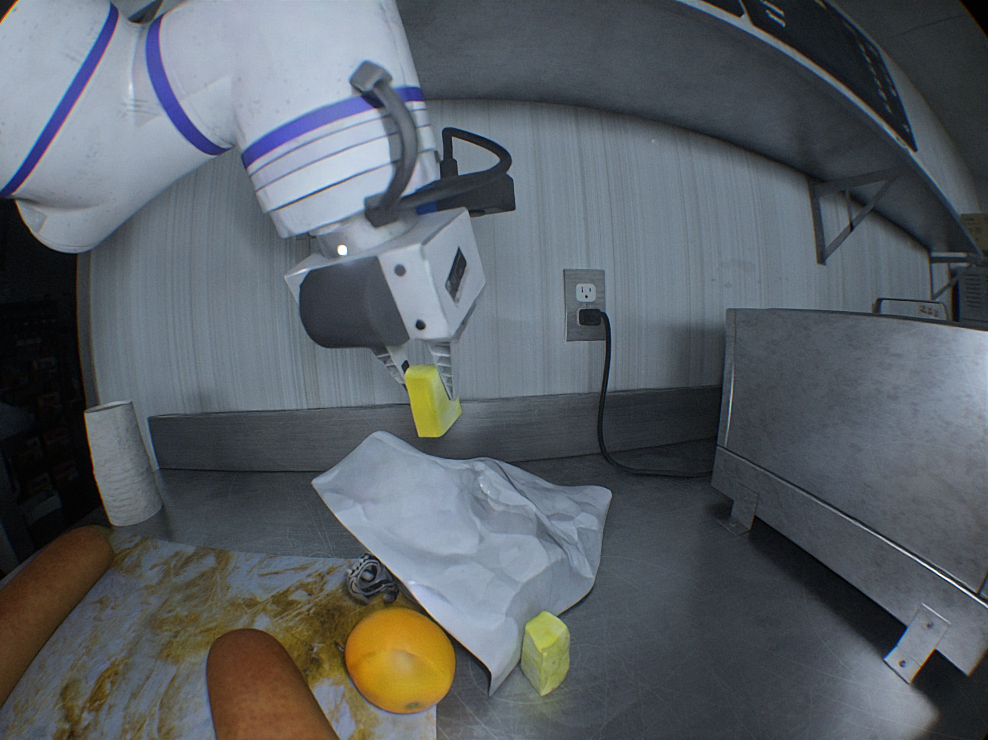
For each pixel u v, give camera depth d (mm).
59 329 1773
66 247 100
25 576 99
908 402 140
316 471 539
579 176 528
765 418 303
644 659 192
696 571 274
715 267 580
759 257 587
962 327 88
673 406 583
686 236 564
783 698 121
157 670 136
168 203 449
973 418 81
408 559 208
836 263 614
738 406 346
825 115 322
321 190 133
